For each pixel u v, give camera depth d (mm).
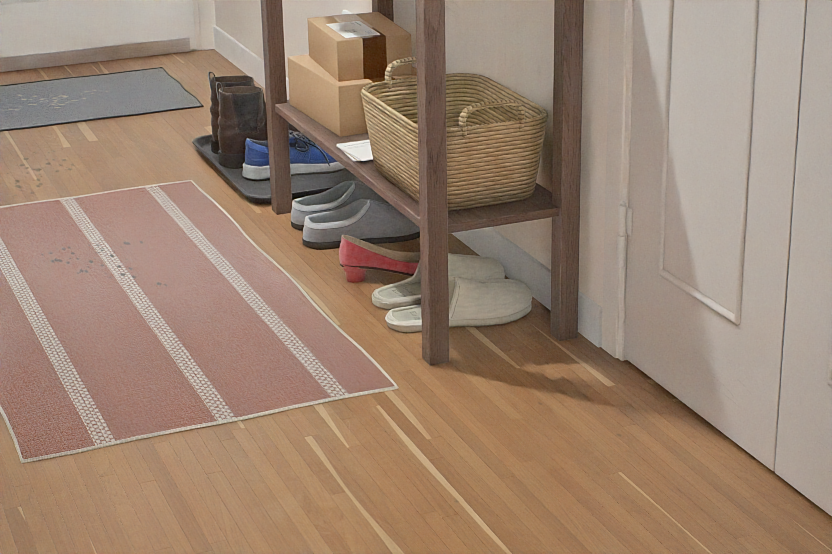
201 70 4602
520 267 3007
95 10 4662
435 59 2517
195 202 3503
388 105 2927
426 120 2546
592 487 2304
